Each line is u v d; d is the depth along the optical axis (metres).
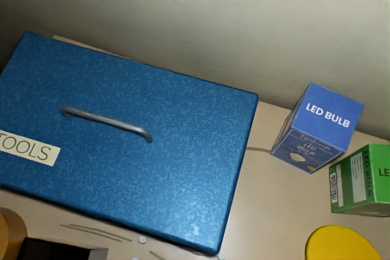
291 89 0.474
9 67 0.417
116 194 0.360
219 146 0.377
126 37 0.507
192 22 0.413
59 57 0.421
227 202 0.356
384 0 0.291
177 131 0.384
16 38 0.671
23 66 0.417
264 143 0.483
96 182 0.365
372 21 0.315
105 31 0.513
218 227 0.347
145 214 0.353
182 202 0.356
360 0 0.298
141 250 0.435
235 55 0.445
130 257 0.433
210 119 0.389
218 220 0.350
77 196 0.360
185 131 0.384
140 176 0.367
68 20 0.524
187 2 0.382
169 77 0.409
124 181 0.365
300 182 0.463
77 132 0.386
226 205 0.355
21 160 0.375
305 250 0.428
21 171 0.371
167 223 0.349
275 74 0.453
